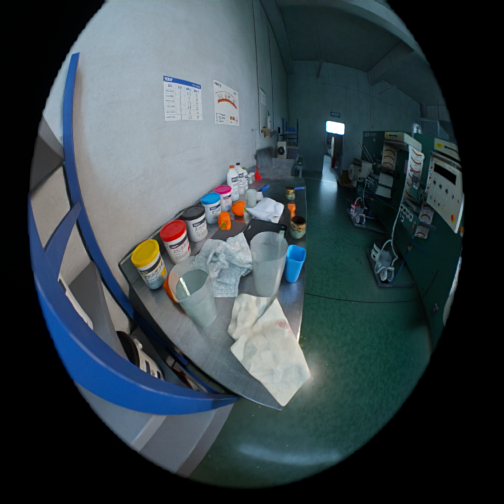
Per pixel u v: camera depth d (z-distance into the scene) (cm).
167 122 50.5
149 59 29.4
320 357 64.6
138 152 40.0
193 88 59.3
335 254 152.2
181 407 8.3
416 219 52.8
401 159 106.5
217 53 67.6
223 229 68.5
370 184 173.3
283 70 349.7
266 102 193.0
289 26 200.6
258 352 23.2
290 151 268.8
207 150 82.9
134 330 35.7
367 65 202.8
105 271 25.5
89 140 18.1
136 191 42.2
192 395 12.3
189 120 63.3
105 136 24.3
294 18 163.7
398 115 221.8
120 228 36.1
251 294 39.6
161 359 30.2
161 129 48.4
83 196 19.4
